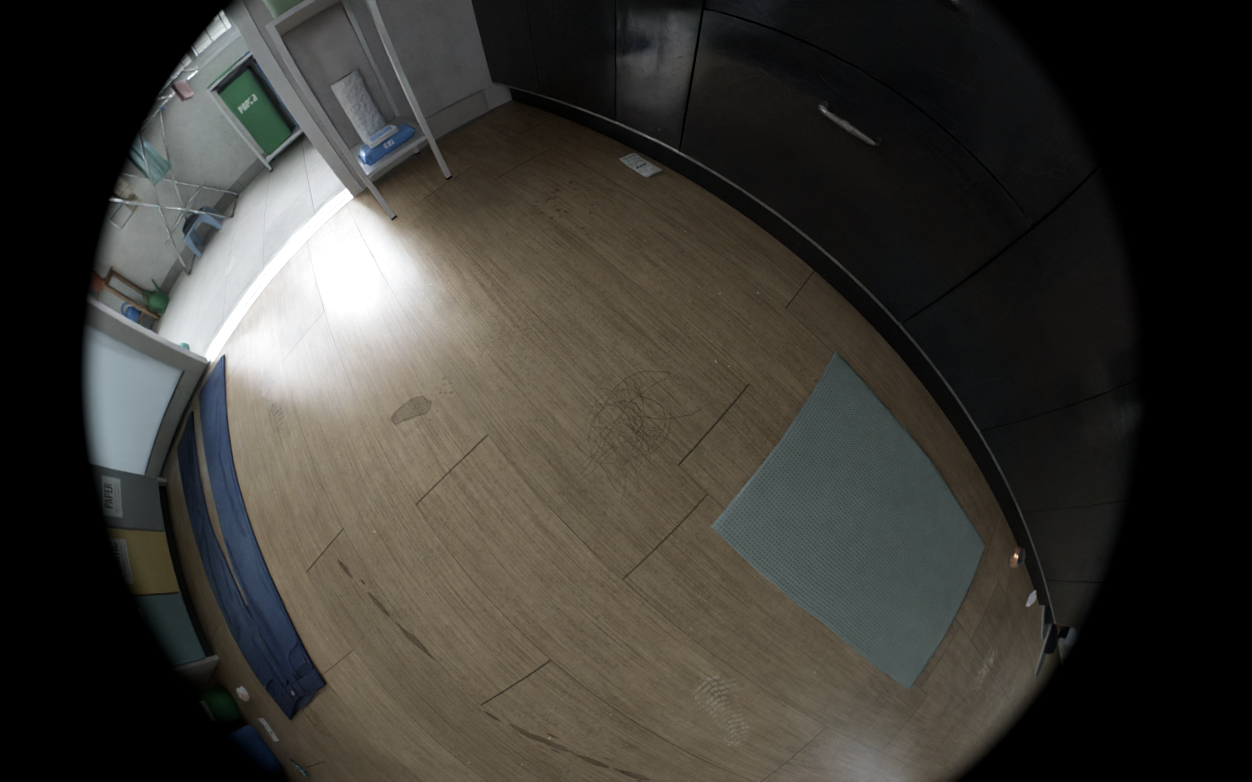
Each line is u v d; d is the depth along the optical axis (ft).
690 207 2.090
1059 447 0.580
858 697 0.936
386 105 1.853
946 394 1.476
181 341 1.838
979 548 1.162
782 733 0.914
